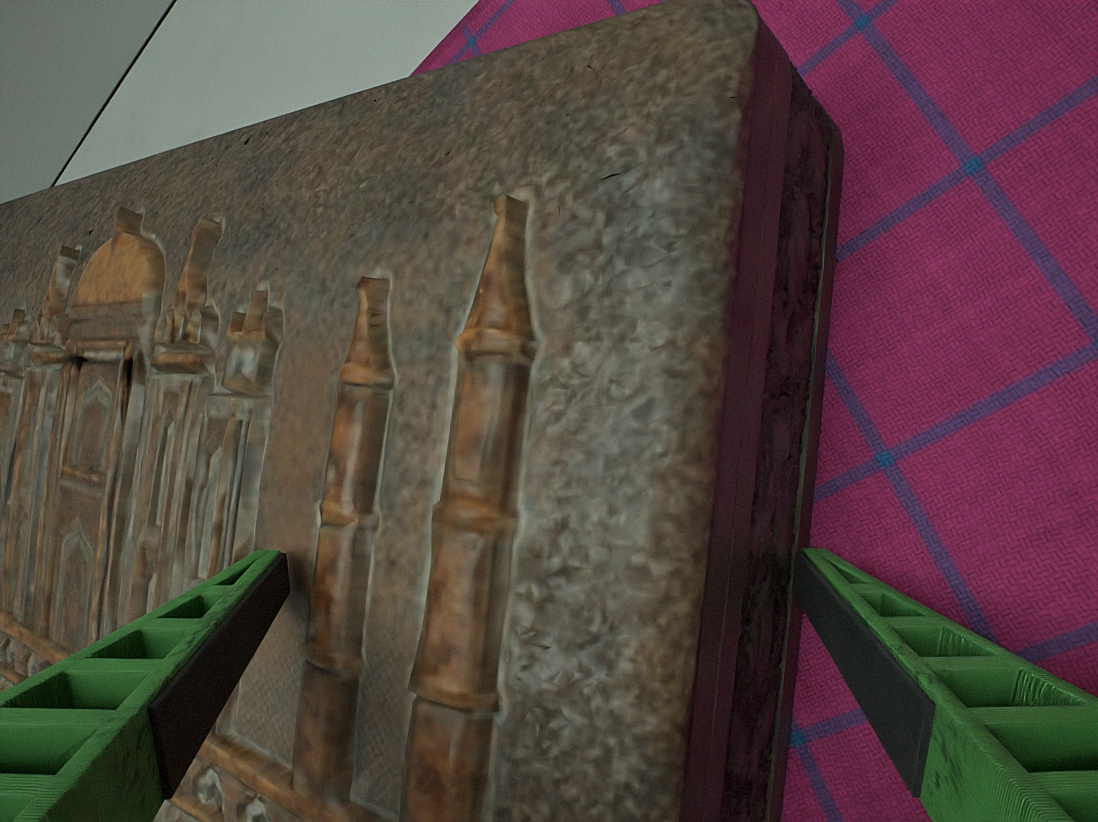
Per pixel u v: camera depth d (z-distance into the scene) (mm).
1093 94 116
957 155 127
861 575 116
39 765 80
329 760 117
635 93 107
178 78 297
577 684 100
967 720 79
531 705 102
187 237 169
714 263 100
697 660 99
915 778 85
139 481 162
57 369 195
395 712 113
